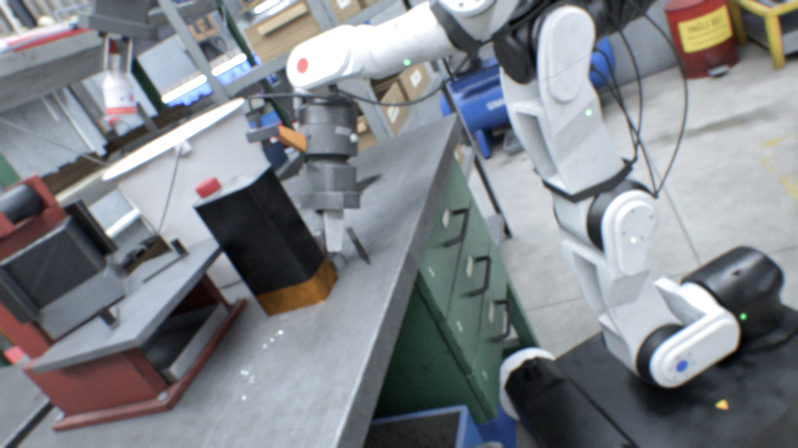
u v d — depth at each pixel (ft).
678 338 3.482
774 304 3.690
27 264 2.234
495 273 4.238
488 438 4.887
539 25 2.705
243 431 1.829
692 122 8.331
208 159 2.831
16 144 13.860
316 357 2.026
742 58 9.538
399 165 3.631
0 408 3.105
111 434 2.229
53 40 3.983
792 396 3.362
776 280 3.661
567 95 2.774
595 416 3.834
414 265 2.498
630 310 3.470
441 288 3.066
